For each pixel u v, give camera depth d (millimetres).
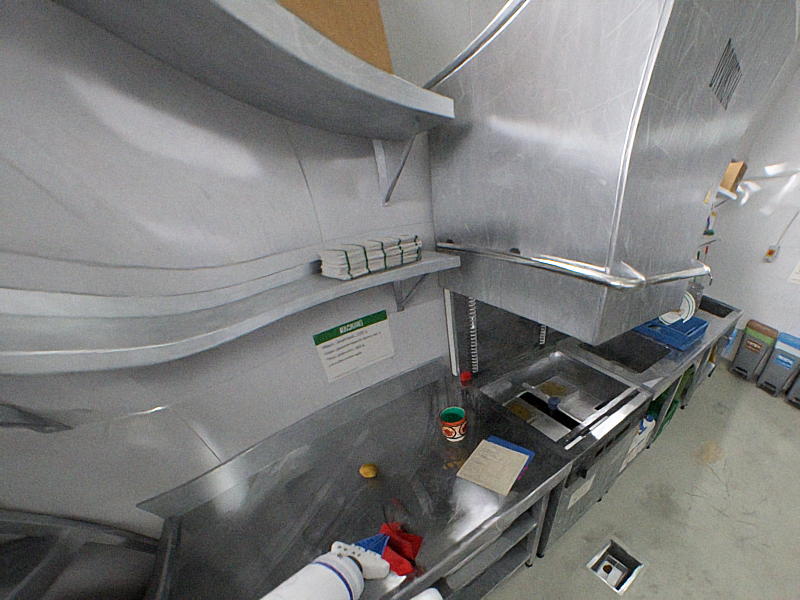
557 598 1431
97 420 565
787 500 1825
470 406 1174
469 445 1018
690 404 2660
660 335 1694
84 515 636
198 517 753
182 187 486
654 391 1264
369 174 666
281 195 568
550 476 901
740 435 2354
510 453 988
